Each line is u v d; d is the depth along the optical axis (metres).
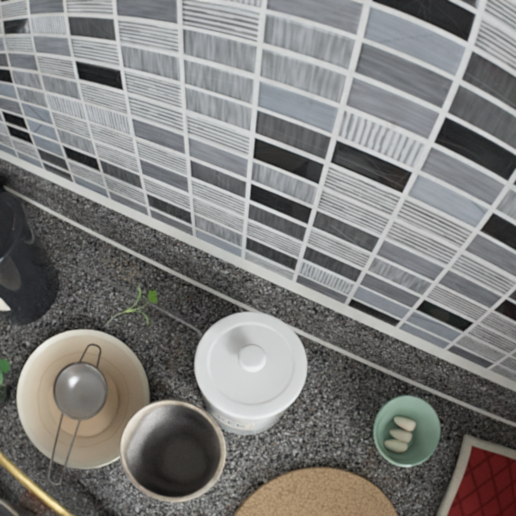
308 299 0.428
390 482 0.384
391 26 0.184
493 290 0.301
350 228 0.327
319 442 0.405
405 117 0.227
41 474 0.359
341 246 0.350
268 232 0.382
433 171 0.247
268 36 0.223
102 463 0.362
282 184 0.323
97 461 0.363
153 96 0.305
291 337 0.347
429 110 0.215
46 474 0.360
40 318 0.450
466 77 0.185
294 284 0.429
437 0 0.156
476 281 0.303
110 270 0.488
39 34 0.287
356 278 0.376
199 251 0.448
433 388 0.434
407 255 0.320
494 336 0.344
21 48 0.311
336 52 0.213
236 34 0.230
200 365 0.330
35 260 0.400
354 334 0.416
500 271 0.282
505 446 0.401
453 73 0.188
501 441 0.405
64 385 0.409
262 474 0.385
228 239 0.422
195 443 0.388
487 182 0.231
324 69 0.226
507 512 0.347
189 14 0.229
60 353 0.419
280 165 0.308
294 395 0.323
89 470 0.370
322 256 0.373
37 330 0.442
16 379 0.409
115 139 0.371
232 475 0.383
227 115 0.290
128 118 0.339
